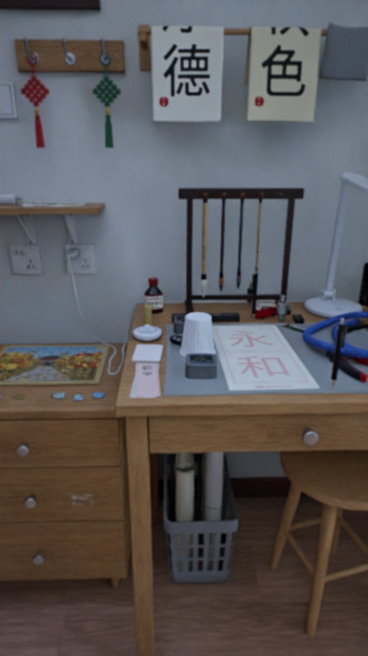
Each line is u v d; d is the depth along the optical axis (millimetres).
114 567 1174
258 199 1264
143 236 1291
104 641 1132
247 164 1231
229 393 812
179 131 1197
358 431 835
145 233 1288
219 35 1045
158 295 1221
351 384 845
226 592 1261
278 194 1149
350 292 1369
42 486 1076
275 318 1205
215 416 815
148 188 1245
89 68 1125
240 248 1187
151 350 986
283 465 1111
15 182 1230
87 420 1016
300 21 1116
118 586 1274
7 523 1113
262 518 1522
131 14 1101
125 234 1288
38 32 1108
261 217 1282
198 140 1206
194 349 947
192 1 1095
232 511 1284
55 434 1026
